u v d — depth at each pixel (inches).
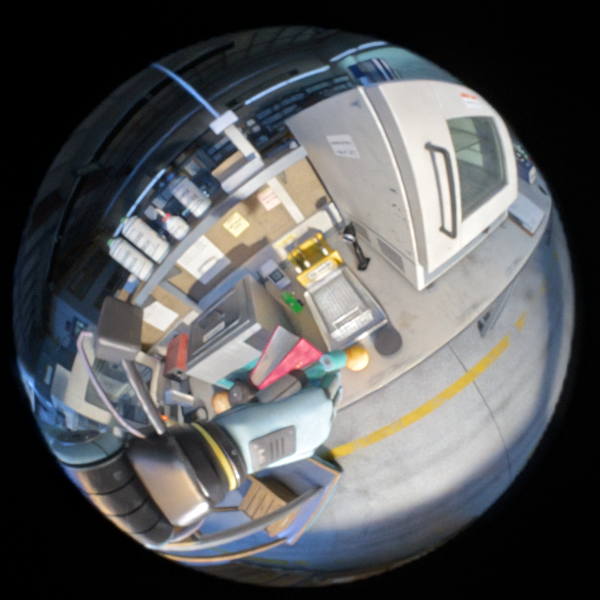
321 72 113.97
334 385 7.18
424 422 37.16
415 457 33.29
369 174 14.08
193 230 21.59
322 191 33.28
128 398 53.26
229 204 20.85
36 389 11.73
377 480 34.61
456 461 26.25
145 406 3.02
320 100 91.38
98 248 138.24
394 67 57.56
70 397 17.38
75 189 43.62
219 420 4.81
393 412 43.17
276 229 36.52
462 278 18.53
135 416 44.33
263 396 5.86
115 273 151.87
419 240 14.29
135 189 158.89
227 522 41.65
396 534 20.59
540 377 19.08
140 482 2.22
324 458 45.20
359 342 22.68
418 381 43.69
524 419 17.95
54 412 18.56
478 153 12.65
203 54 22.59
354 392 19.83
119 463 1.99
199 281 39.35
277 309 28.33
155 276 23.80
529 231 12.75
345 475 39.50
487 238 17.96
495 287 15.24
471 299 16.83
